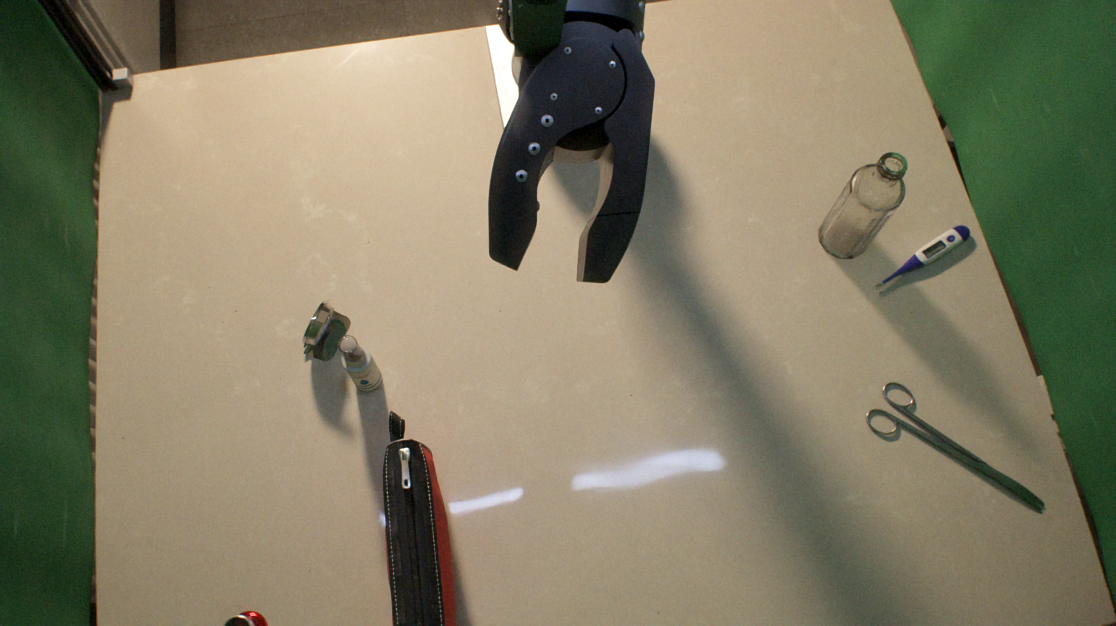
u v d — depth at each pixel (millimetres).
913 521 901
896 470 920
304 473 920
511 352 968
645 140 441
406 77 1100
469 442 931
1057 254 896
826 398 948
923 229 1022
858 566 885
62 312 918
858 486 914
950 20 1014
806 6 1138
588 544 893
